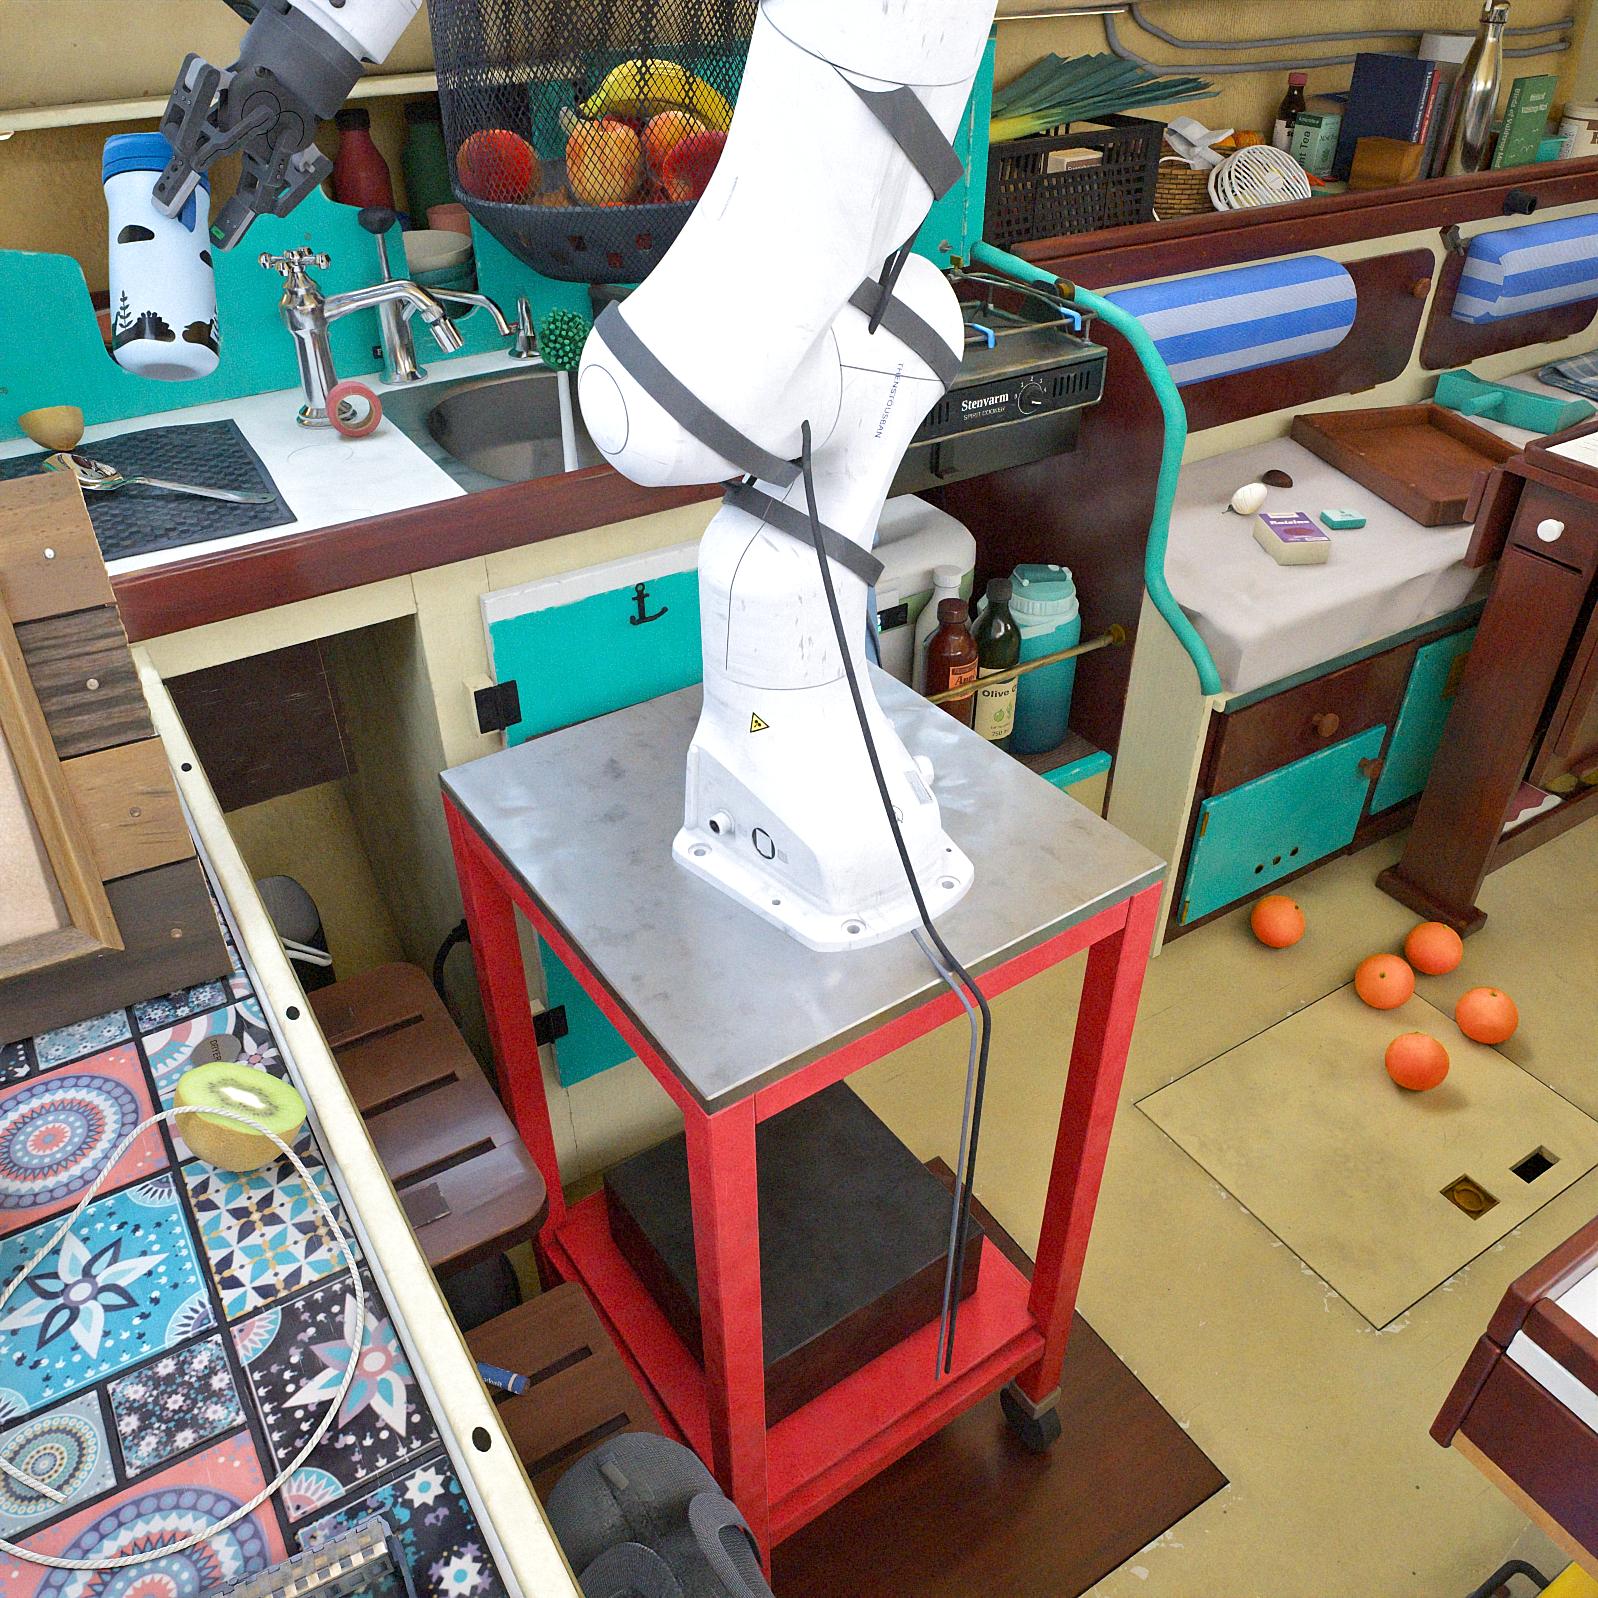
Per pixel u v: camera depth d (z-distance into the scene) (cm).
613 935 86.6
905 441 80.5
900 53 58.7
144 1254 58.3
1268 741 183.3
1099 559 179.5
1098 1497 132.5
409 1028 110.3
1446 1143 169.0
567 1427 111.1
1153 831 188.4
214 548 110.2
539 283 152.4
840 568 81.2
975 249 180.7
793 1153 128.3
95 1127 64.2
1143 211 207.0
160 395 136.7
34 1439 51.3
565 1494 89.2
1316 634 175.7
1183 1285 152.5
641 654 127.3
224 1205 60.5
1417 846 204.0
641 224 121.8
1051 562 188.3
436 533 109.3
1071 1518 130.9
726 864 91.1
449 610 116.1
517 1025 115.8
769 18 60.5
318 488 120.5
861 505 80.2
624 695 128.7
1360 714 193.5
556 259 126.9
